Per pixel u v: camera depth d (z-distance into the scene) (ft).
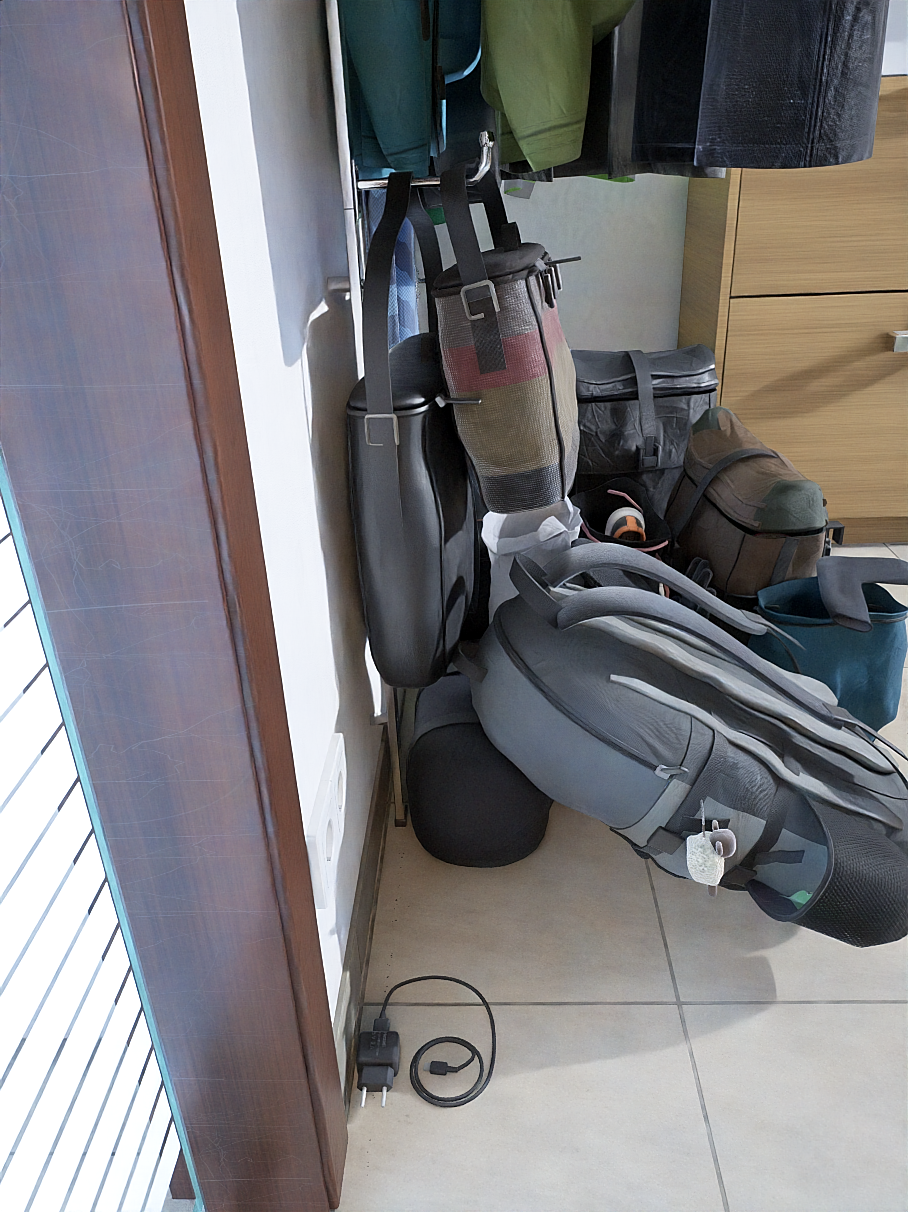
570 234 6.606
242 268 1.953
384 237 2.642
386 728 4.206
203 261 1.509
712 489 4.641
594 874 3.660
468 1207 2.532
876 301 5.598
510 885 3.624
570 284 6.760
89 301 1.442
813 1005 3.070
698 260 6.144
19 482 1.582
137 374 1.492
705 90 2.328
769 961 3.241
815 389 5.848
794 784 2.982
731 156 2.314
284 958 2.084
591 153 4.099
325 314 2.954
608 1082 2.850
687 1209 2.503
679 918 3.436
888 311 5.623
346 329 3.392
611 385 5.343
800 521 4.223
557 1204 2.529
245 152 2.001
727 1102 2.775
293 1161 2.418
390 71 3.026
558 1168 2.618
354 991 3.072
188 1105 2.326
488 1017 3.080
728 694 3.142
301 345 2.558
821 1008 3.059
